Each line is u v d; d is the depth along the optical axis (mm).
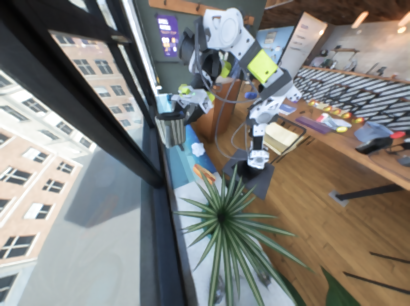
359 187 1319
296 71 2363
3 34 76
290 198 1182
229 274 178
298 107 1405
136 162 256
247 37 186
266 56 194
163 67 1368
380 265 806
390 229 990
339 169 1526
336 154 1767
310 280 744
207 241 333
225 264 192
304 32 1636
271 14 3634
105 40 262
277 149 1141
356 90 2926
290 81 207
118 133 200
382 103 2611
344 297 415
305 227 984
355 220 1040
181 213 252
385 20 3139
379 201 1194
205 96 209
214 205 282
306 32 1659
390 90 2459
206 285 268
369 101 2762
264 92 236
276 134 1047
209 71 246
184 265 293
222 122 1682
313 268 789
